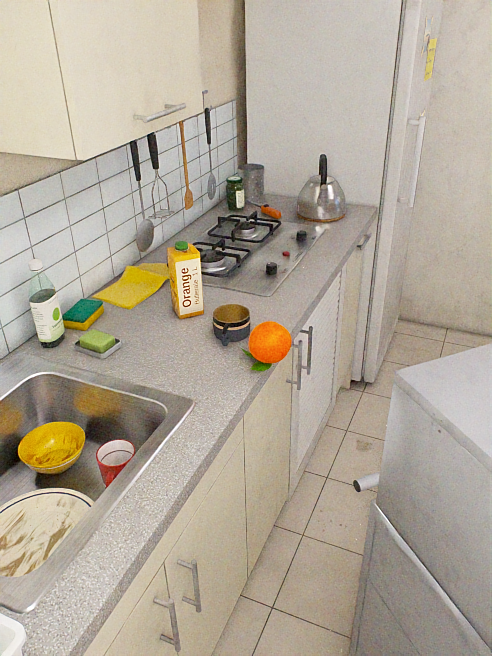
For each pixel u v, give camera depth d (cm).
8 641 73.7
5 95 108.0
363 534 202.7
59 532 114.8
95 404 132.2
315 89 214.7
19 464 132.1
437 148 275.5
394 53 198.1
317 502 215.4
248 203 232.5
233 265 181.1
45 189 141.1
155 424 126.9
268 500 175.5
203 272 173.5
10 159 130.1
